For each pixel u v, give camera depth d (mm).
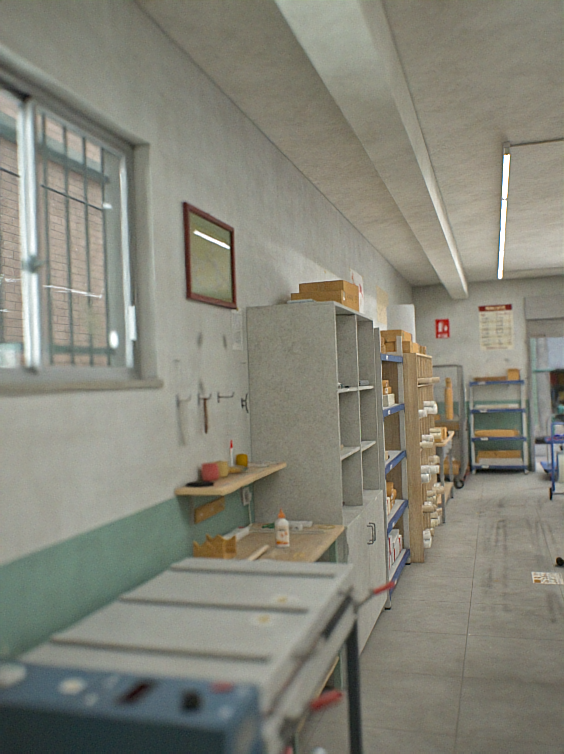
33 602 1889
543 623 4259
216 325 3227
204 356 3080
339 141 4209
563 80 3428
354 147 4330
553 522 7071
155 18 2704
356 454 4052
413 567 5628
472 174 5015
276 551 2958
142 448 2510
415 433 5764
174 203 2844
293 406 3555
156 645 1713
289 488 3563
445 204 5879
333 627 1859
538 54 3135
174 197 2846
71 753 1343
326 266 5435
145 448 2531
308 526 3415
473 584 5109
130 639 1760
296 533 3280
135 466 2456
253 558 2783
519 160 4718
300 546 3030
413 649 3940
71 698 1392
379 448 4643
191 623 1912
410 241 7456
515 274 10304
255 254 3802
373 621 4100
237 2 2612
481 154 4560
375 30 2459
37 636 1899
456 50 3070
